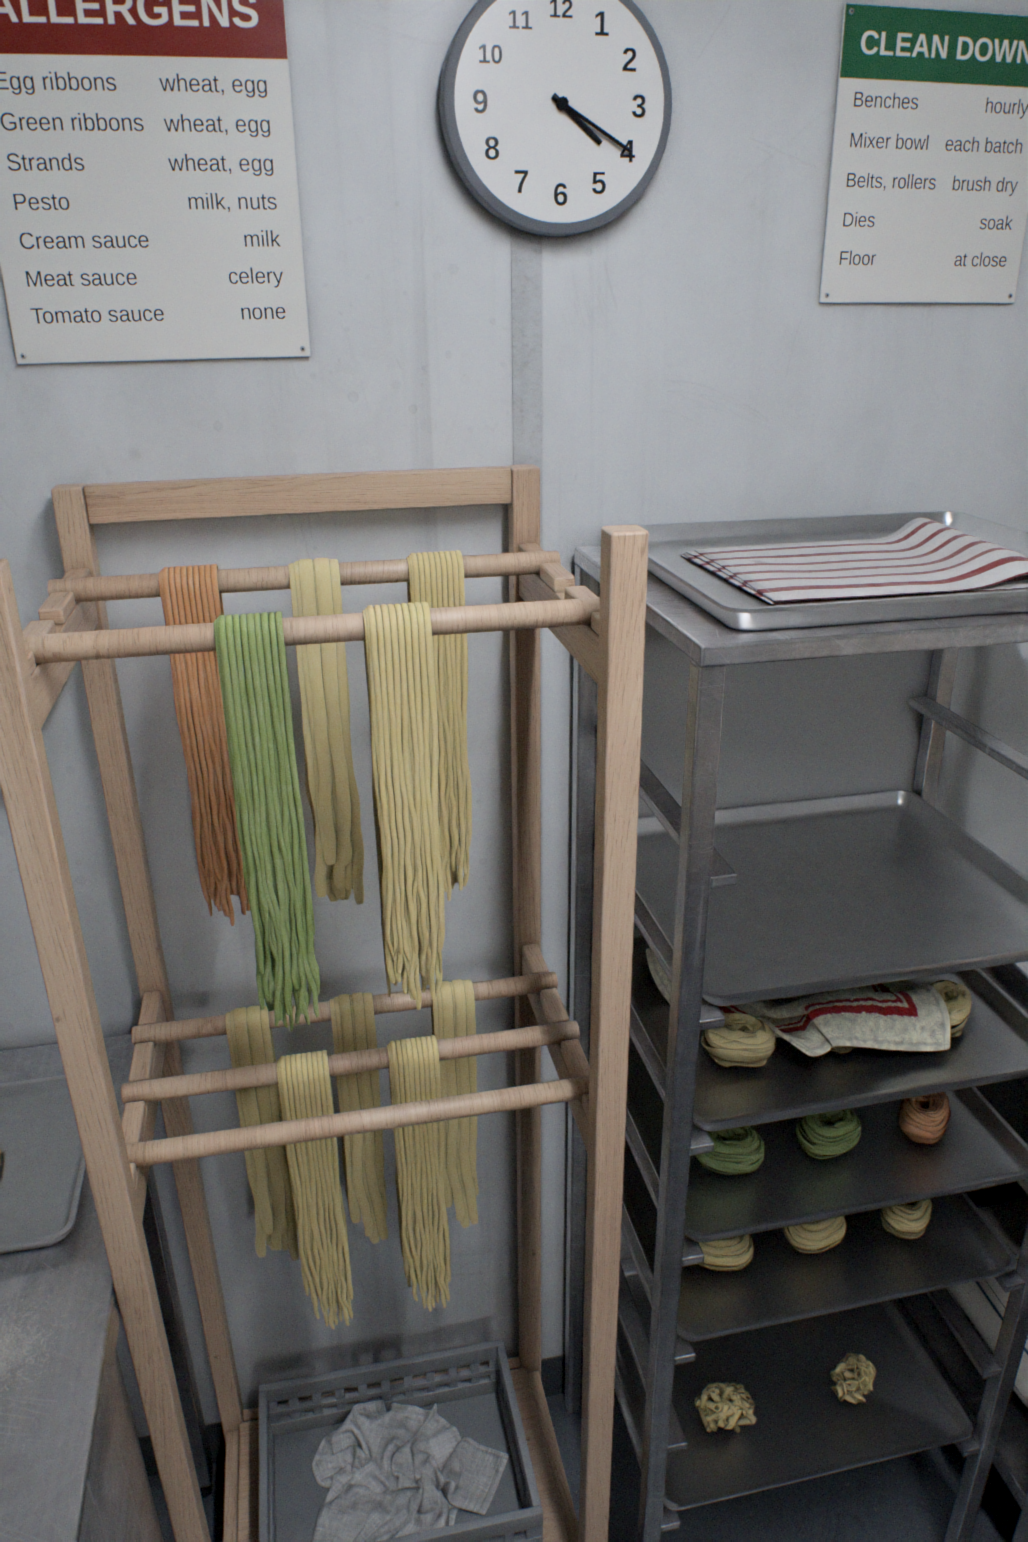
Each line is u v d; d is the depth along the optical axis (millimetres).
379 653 921
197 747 1132
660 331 1223
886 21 1138
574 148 1099
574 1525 1546
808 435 1309
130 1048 1394
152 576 1066
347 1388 1781
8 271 1057
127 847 1268
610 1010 1036
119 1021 1419
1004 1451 1547
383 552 1254
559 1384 1886
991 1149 1351
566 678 1365
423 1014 1518
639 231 1176
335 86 1061
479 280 1161
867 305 1262
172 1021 1280
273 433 1177
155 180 1054
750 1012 1345
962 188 1224
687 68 1122
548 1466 1613
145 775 1296
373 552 1251
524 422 1228
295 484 1155
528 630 1270
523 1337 1742
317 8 1032
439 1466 1600
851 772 1495
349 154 1087
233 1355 1660
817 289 1242
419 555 1113
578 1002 1516
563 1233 1746
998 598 976
